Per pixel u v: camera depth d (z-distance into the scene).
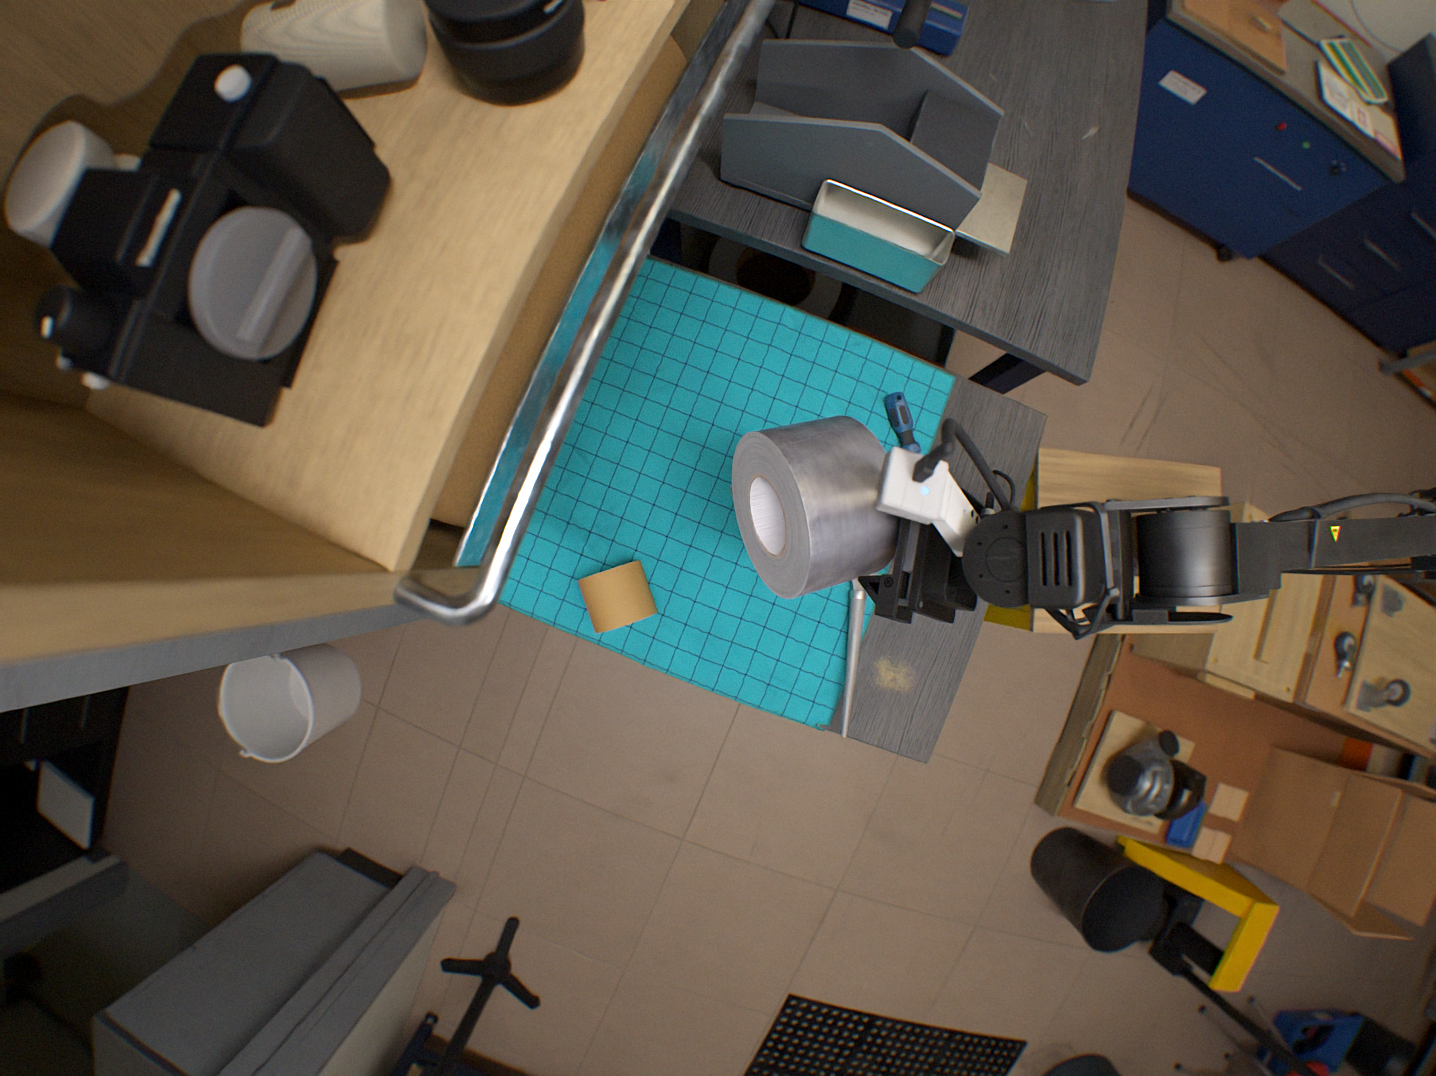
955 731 1.602
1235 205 1.450
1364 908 1.072
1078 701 1.577
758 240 0.780
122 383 0.138
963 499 0.355
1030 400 1.682
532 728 1.596
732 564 0.839
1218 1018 1.504
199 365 0.166
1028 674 1.616
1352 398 1.701
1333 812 1.154
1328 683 1.152
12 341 0.170
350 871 1.453
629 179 0.294
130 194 0.126
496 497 0.298
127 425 0.216
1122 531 0.315
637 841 1.571
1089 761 1.469
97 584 0.088
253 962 0.989
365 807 1.569
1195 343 1.706
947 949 1.544
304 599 0.161
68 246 0.125
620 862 1.566
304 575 0.159
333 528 0.213
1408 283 1.335
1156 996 1.519
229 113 0.144
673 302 0.870
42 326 0.120
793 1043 1.509
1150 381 1.692
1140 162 1.511
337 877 1.402
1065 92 0.806
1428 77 0.911
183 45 0.186
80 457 0.151
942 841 1.574
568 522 0.842
